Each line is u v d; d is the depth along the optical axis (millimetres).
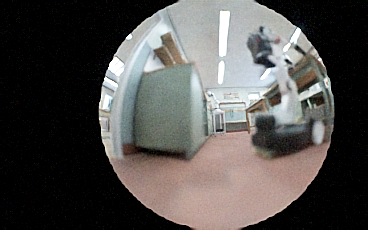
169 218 85
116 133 404
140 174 294
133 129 643
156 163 509
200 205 179
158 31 819
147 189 195
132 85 629
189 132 645
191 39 1790
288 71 856
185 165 542
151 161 527
